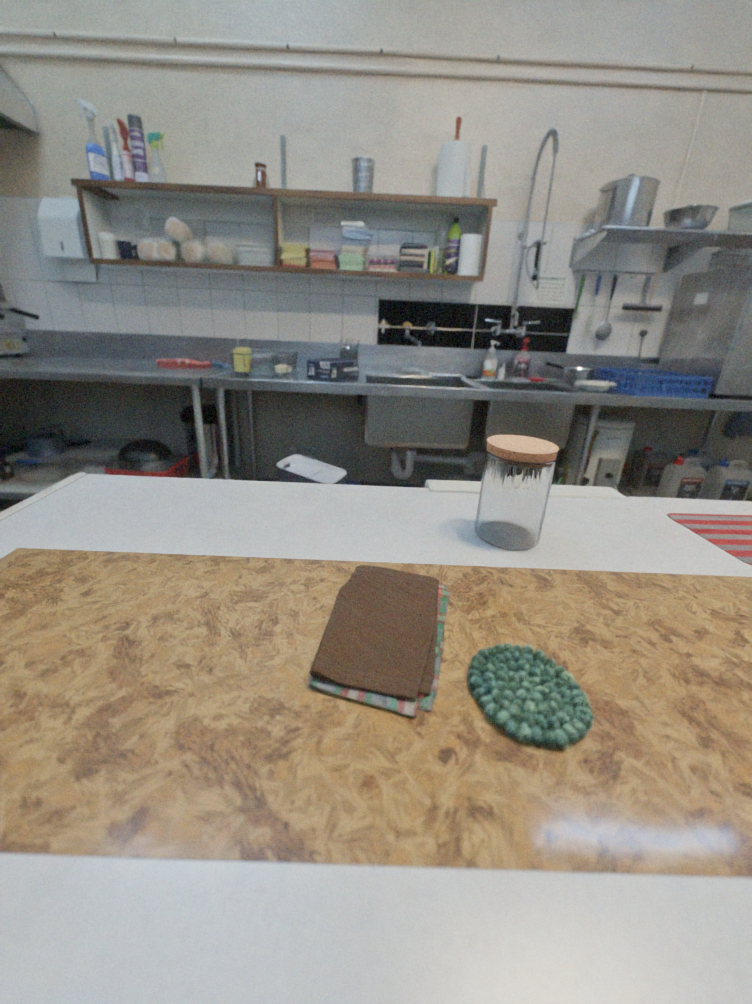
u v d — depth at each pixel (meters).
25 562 0.517
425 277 2.295
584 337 2.629
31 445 2.382
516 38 2.120
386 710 0.340
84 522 0.624
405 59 2.152
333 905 0.225
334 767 0.295
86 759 0.292
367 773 0.292
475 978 0.202
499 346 2.652
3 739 0.303
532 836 0.259
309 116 2.240
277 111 2.233
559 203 2.376
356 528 0.644
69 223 2.281
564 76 2.152
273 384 2.062
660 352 2.659
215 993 0.194
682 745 0.322
